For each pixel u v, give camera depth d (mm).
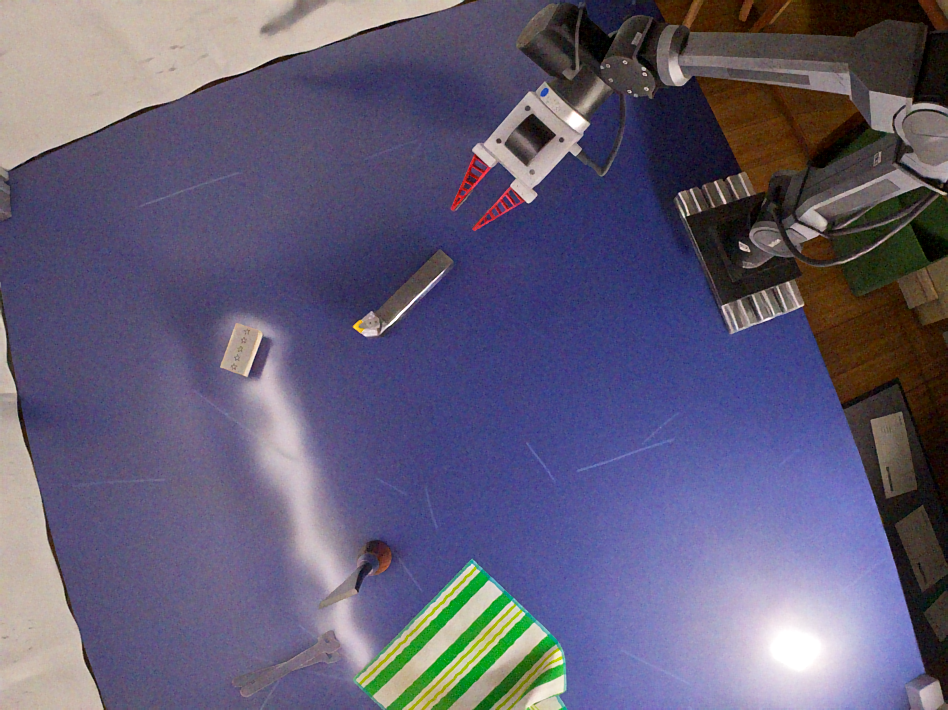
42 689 669
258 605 795
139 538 809
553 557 807
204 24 804
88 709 733
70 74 784
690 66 550
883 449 1628
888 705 763
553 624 792
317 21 882
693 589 798
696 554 806
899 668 772
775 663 778
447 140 908
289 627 790
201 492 821
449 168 900
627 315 863
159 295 868
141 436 834
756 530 811
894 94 427
